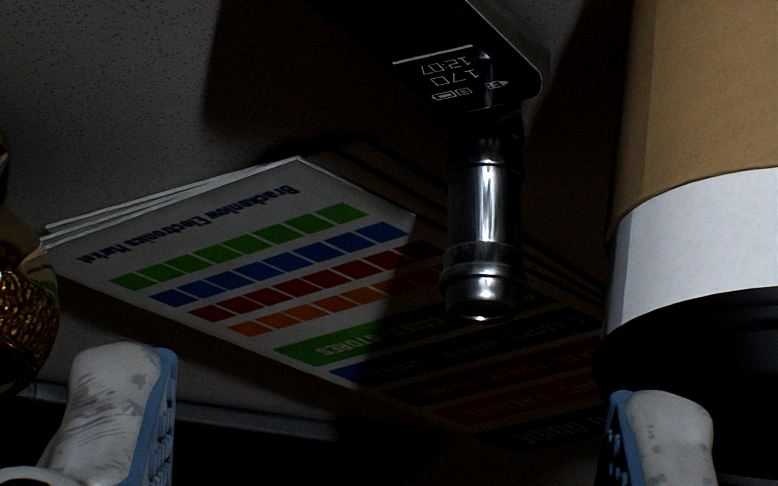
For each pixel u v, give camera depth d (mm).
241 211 510
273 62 447
